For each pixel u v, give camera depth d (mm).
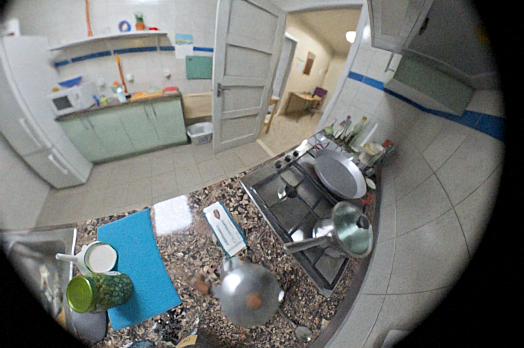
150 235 207
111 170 1030
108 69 833
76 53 509
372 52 472
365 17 404
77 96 562
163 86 1347
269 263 199
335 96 809
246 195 378
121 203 780
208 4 1013
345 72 684
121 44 789
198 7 987
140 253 160
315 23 1725
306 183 432
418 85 168
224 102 1269
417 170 187
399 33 121
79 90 556
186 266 171
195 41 1236
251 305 57
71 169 576
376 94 531
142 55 994
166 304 83
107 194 785
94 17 456
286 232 249
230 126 1534
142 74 1110
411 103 333
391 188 291
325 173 435
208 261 192
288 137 2309
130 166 1175
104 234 153
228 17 750
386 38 178
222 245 226
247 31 913
